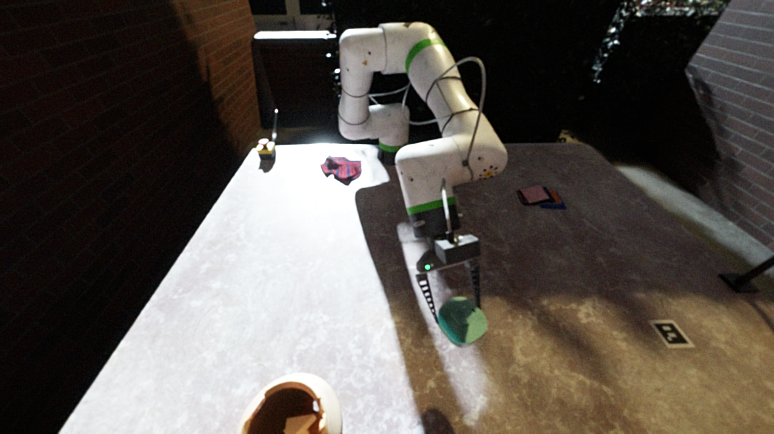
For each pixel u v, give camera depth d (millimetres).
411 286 788
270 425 537
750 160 1944
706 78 2194
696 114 2269
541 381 608
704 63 2206
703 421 554
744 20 1960
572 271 824
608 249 887
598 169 1231
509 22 2127
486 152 538
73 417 563
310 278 810
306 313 729
